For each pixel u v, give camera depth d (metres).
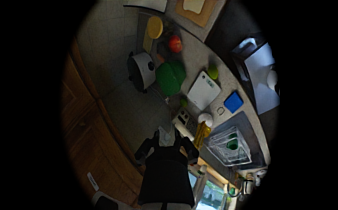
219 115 0.458
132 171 0.219
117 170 0.196
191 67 0.426
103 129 0.239
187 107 0.628
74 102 0.147
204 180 0.656
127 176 0.201
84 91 0.185
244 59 0.278
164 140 0.597
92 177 0.128
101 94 0.530
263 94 0.241
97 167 0.160
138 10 0.358
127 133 0.536
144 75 0.524
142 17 0.389
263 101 0.254
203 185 0.621
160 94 0.771
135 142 0.530
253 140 0.308
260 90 0.254
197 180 0.672
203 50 0.326
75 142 0.139
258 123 0.250
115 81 0.631
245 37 0.452
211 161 0.667
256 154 0.411
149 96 0.789
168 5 0.268
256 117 0.253
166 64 0.345
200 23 0.245
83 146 0.159
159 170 0.069
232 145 0.400
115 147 0.233
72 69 0.099
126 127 0.554
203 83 0.413
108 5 0.173
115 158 0.214
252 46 0.354
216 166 0.652
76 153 0.125
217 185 0.662
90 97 0.229
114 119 0.537
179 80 0.360
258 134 0.265
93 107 0.252
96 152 0.185
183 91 0.567
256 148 0.298
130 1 0.199
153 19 0.240
